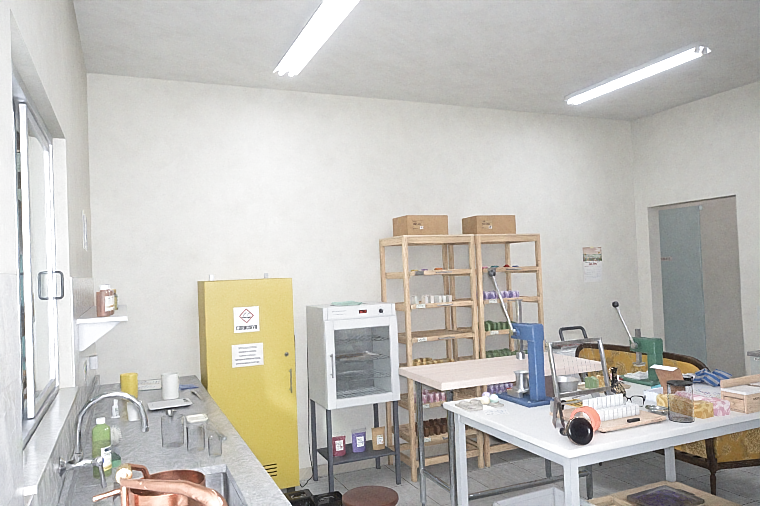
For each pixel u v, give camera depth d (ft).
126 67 12.619
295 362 14.088
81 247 9.716
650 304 18.764
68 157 7.840
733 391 8.506
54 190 7.430
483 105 16.717
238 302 12.714
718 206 21.176
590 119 18.584
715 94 16.513
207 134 13.824
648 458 14.977
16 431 3.549
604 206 18.693
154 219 13.290
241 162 14.121
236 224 14.023
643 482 13.377
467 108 16.752
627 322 18.916
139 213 13.168
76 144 9.320
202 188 13.736
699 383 10.471
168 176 13.442
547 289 17.672
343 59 12.652
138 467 3.099
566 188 18.099
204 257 13.700
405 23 10.922
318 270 14.804
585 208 18.376
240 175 14.101
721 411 8.277
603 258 18.602
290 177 14.596
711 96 16.626
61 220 7.450
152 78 13.377
